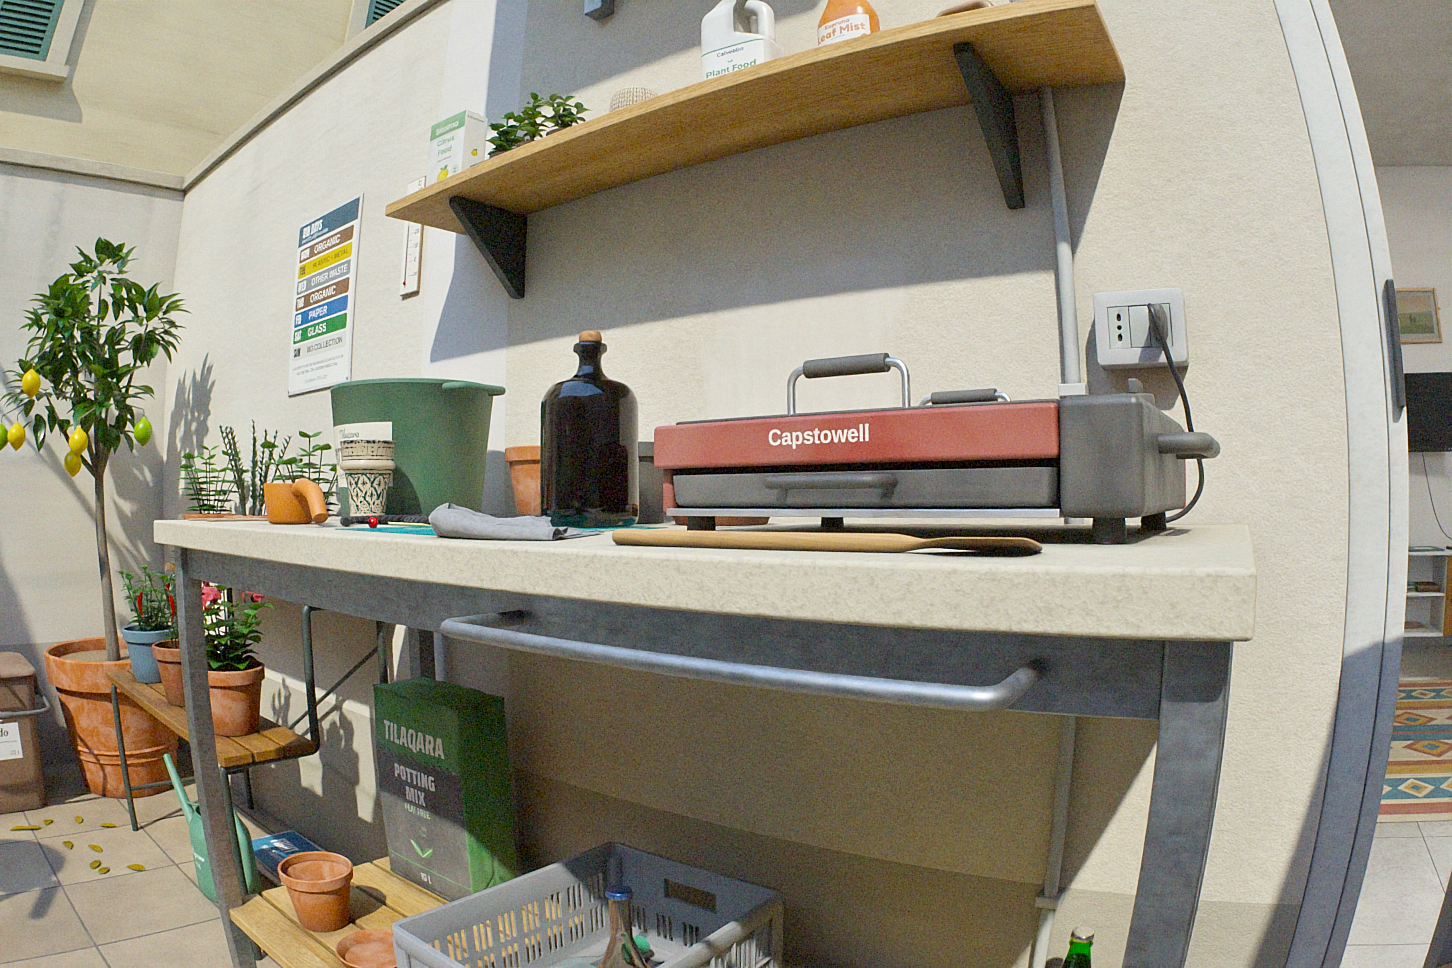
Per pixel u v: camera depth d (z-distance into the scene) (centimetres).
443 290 155.8
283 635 195.4
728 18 102.2
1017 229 94.3
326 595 84.9
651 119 104.4
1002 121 88.3
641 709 126.8
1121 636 37.2
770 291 114.2
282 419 195.0
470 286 150.9
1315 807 72.2
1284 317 76.2
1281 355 76.6
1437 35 218.8
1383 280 69.7
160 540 109.0
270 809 207.0
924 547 49.6
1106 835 86.8
